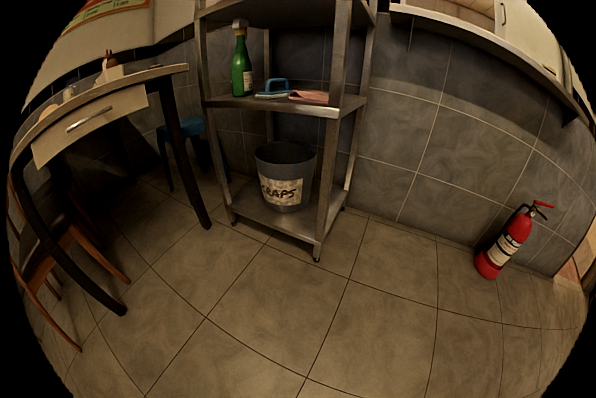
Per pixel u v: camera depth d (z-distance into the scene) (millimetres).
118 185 1122
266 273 725
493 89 423
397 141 745
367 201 992
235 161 1257
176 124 549
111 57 356
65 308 353
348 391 402
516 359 319
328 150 462
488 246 683
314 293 669
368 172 894
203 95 516
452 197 756
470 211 741
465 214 763
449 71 482
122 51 693
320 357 490
